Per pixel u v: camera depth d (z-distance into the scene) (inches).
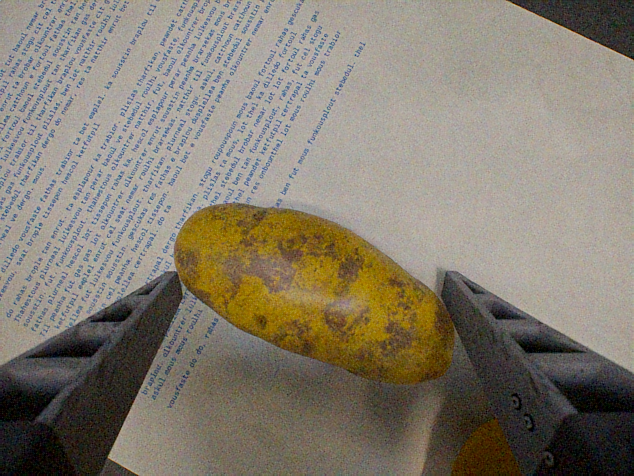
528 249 5.27
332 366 5.22
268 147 5.47
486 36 5.50
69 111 5.58
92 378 2.93
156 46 5.62
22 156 5.55
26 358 3.06
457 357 5.19
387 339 3.95
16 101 5.61
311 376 5.22
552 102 5.41
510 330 3.65
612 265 5.22
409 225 5.33
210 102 5.54
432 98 5.46
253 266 4.00
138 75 5.60
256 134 5.49
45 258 5.43
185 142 5.50
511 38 5.49
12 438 2.33
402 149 5.41
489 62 5.47
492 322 3.69
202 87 5.56
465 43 5.50
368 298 3.92
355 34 5.55
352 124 5.46
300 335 4.00
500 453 3.96
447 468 5.09
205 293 4.24
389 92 5.48
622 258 5.23
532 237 5.28
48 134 5.57
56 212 5.48
